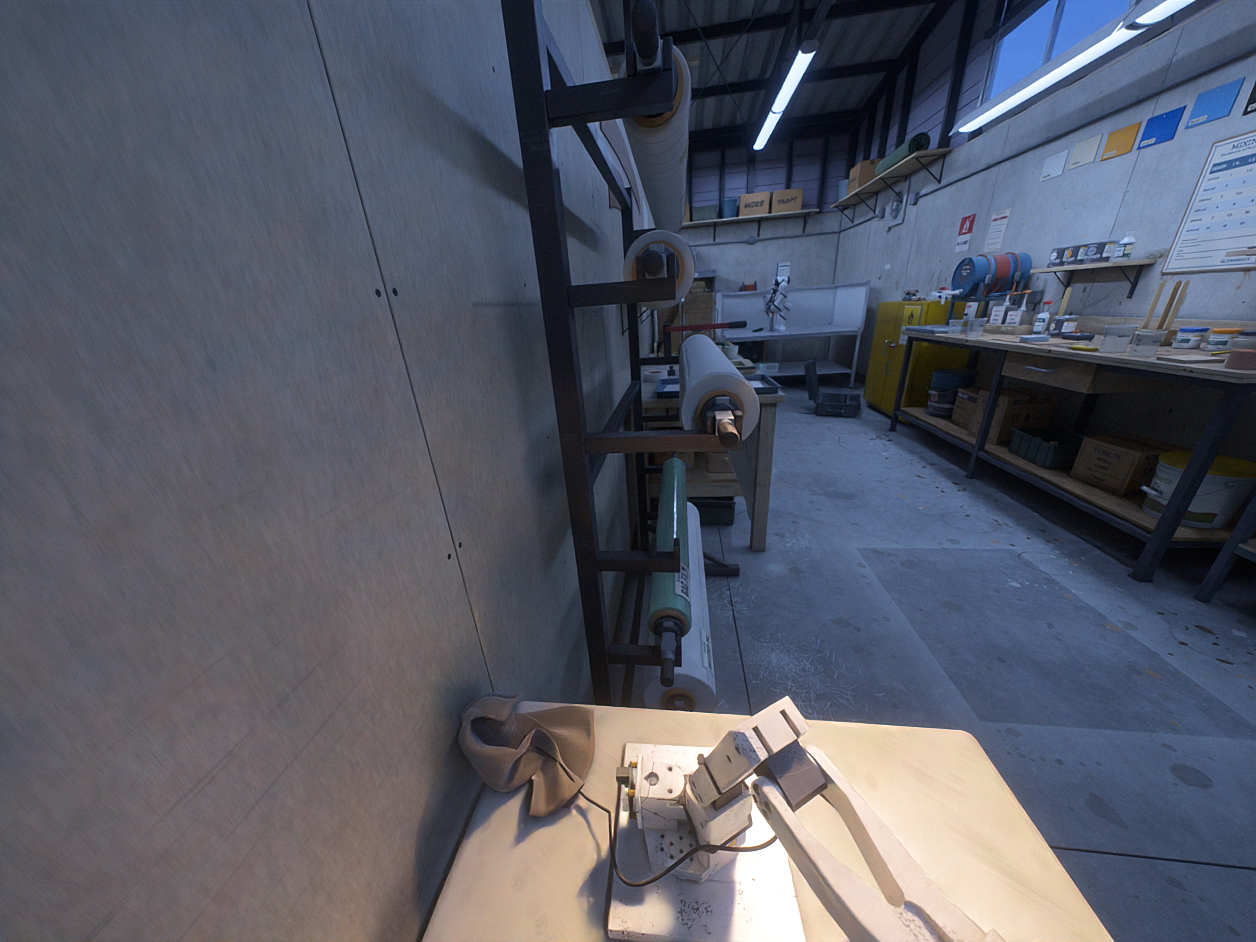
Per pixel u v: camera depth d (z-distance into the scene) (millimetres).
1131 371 1824
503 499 655
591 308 1333
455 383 520
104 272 204
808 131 6239
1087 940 350
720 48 4623
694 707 1002
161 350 226
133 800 212
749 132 5794
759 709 1364
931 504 2551
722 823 350
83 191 197
